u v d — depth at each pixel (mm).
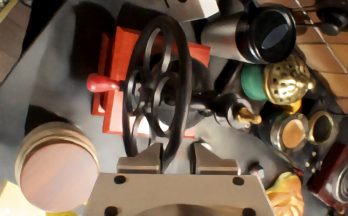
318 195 753
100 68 494
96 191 144
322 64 662
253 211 131
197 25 568
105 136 532
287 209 709
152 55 405
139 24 520
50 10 1248
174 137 212
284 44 450
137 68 303
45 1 1213
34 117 475
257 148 694
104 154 538
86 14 479
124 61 394
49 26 459
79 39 482
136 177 156
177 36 221
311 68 709
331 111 748
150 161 171
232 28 455
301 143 606
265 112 671
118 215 129
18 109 463
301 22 578
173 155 219
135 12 513
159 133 238
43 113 480
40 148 373
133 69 314
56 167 385
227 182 154
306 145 669
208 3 429
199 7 431
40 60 463
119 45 390
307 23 569
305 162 679
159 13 531
